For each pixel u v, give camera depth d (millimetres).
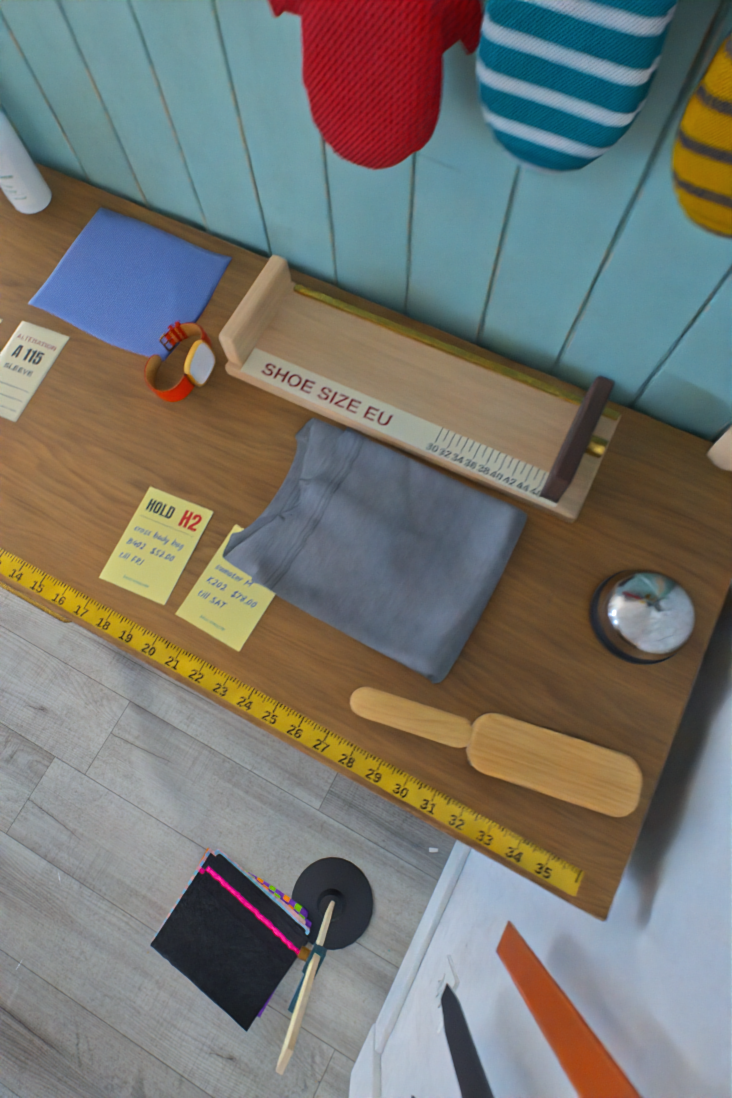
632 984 453
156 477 594
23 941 1238
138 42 512
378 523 554
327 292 654
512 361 621
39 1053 1179
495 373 601
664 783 554
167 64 517
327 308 631
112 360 636
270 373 609
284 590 541
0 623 1440
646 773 499
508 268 534
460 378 600
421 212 526
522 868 481
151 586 560
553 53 313
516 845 485
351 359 611
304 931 1198
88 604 556
